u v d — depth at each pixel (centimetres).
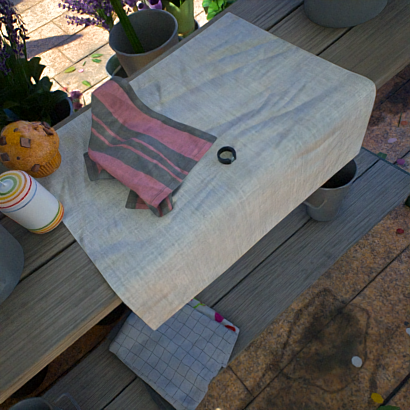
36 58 64.4
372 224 112.3
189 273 48.4
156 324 51.7
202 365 96.8
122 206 48.0
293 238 114.1
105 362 104.6
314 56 56.2
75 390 102.3
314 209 110.5
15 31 54.4
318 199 104.2
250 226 51.8
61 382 104.1
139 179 47.1
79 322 41.0
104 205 48.6
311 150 50.1
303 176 53.4
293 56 57.0
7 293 43.9
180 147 51.1
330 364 107.6
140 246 44.3
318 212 110.7
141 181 46.8
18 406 84.3
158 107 56.3
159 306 48.8
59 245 46.6
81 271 44.2
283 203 54.7
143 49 81.9
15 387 39.9
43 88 59.7
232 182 46.7
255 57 58.3
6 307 43.4
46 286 43.9
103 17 108.0
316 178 57.0
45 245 47.0
